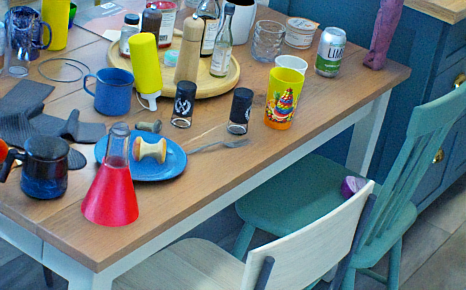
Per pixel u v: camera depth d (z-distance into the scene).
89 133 2.113
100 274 1.827
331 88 2.516
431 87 2.813
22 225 1.835
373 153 3.002
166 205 1.933
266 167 2.175
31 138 1.871
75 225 1.825
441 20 2.713
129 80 2.230
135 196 1.875
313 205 2.565
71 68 2.374
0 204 1.854
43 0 2.388
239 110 2.190
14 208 1.839
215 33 2.458
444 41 2.741
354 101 2.473
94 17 2.647
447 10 2.658
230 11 2.314
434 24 2.730
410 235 3.355
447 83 2.948
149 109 2.260
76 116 2.106
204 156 2.119
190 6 2.828
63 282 2.837
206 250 2.325
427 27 2.746
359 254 2.406
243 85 2.446
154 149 2.036
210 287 2.206
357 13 2.872
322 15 2.944
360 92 2.524
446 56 2.821
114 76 2.242
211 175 2.057
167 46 2.491
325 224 1.854
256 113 2.329
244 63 2.559
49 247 1.890
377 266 3.165
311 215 2.522
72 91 2.274
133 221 1.865
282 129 2.280
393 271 2.746
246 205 2.513
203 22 2.258
